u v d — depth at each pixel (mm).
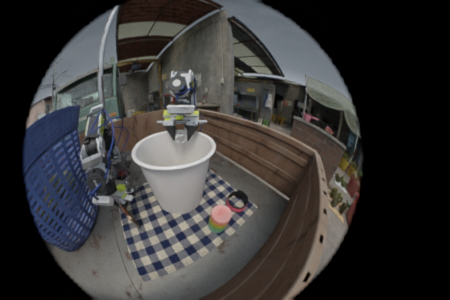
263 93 3569
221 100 1992
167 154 495
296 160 337
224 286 137
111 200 261
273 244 169
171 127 402
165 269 208
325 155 618
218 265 222
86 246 176
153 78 5003
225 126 675
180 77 277
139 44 2013
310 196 145
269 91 3218
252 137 531
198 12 723
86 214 250
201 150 441
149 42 2101
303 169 311
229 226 346
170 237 315
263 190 484
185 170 262
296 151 332
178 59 2547
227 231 329
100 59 491
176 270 209
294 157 345
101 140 254
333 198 500
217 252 264
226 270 201
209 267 219
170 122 395
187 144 478
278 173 442
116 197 307
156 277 177
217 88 1939
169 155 502
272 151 451
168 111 322
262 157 515
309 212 108
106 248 217
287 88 4686
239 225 344
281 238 160
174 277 186
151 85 5647
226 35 1028
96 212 331
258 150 526
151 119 899
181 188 299
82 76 709
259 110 4129
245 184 535
